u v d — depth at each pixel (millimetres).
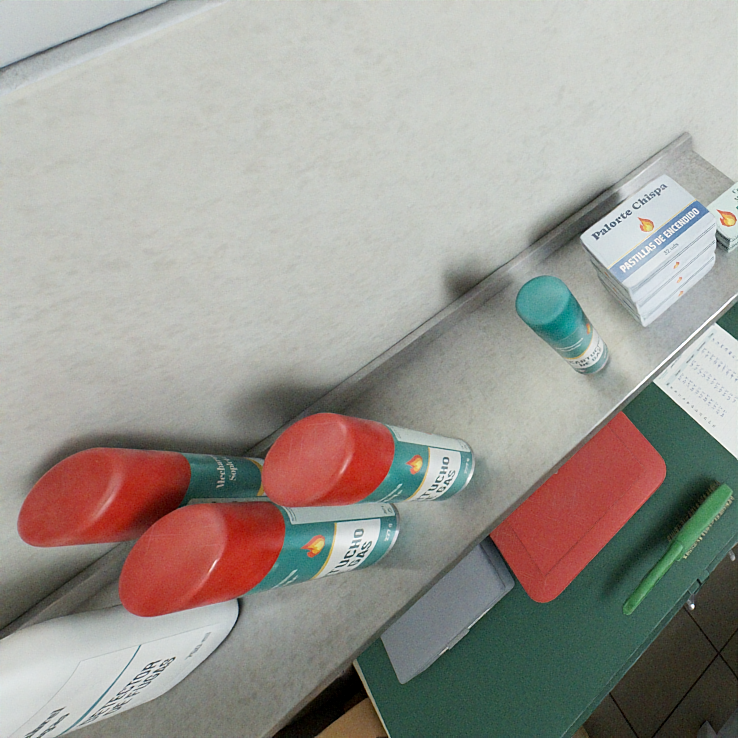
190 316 348
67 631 321
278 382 448
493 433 505
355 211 388
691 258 515
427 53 346
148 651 359
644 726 1366
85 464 318
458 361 547
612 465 801
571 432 503
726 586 1527
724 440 967
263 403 451
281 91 297
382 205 403
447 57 359
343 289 431
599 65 475
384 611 430
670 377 1036
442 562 447
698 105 657
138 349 338
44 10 225
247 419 450
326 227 379
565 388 527
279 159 322
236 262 347
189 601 282
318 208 364
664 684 1411
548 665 796
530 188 522
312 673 409
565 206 590
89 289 294
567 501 775
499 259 565
